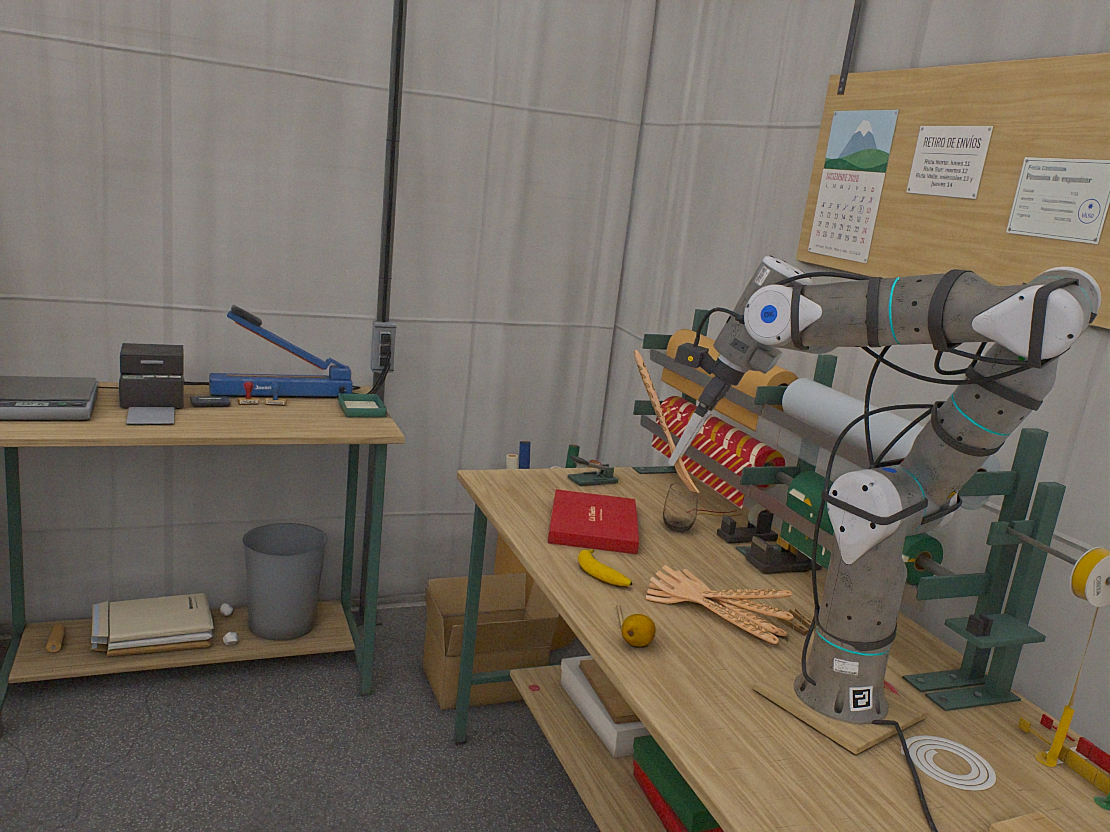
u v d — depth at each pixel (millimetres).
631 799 2281
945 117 2059
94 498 3113
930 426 1478
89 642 2947
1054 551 1528
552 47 3217
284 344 2951
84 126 2794
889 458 1821
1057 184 1796
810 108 2526
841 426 1945
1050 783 1488
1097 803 1452
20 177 2773
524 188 3327
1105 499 1722
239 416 2738
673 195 3225
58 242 2859
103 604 3021
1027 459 1652
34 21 2677
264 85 2928
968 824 1365
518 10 3141
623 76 3339
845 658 1550
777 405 2224
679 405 2625
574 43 3241
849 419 1927
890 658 1825
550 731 2513
